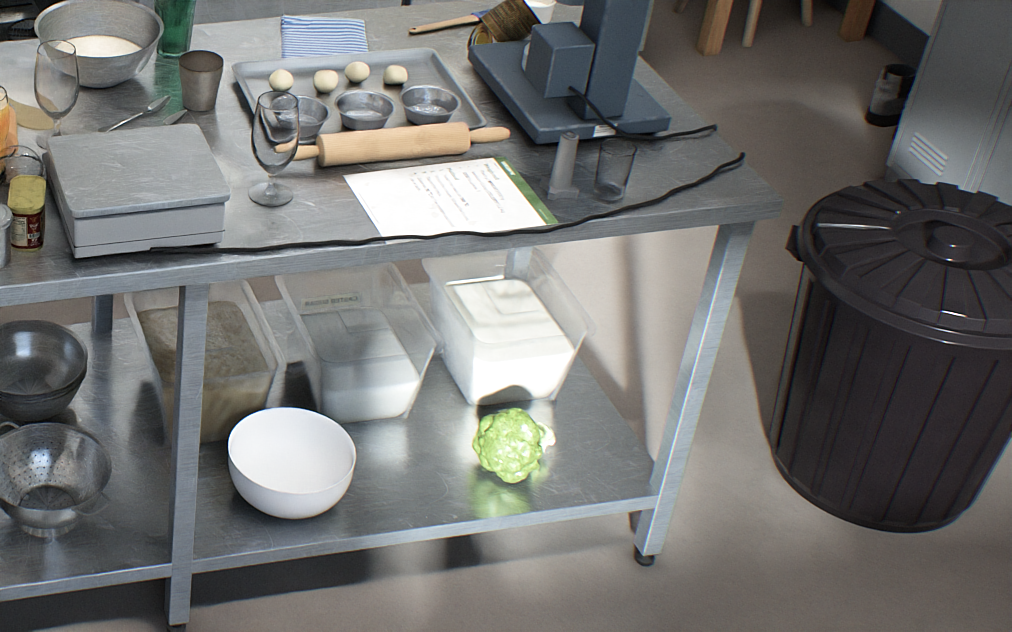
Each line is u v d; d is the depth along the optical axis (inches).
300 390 135.52
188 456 113.70
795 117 187.94
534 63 113.44
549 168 112.58
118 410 133.28
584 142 115.41
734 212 109.43
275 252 104.14
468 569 129.94
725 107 189.70
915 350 122.53
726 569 130.29
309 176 111.52
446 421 132.52
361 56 124.15
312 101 117.36
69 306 157.63
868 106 190.07
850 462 131.12
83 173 103.61
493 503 124.86
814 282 128.50
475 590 128.13
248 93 119.17
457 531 123.59
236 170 112.07
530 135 114.82
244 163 112.82
